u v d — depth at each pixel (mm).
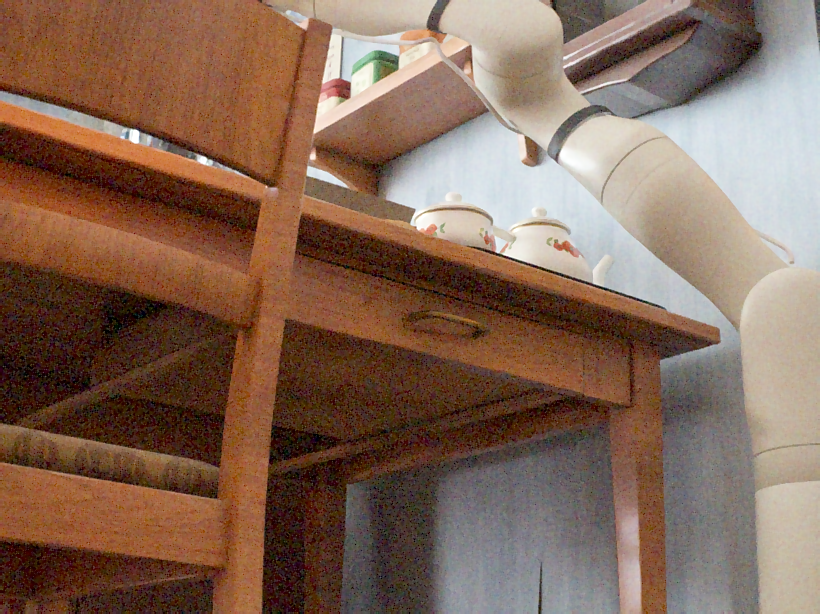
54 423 1855
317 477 2104
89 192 1226
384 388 1608
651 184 1227
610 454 1802
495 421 1835
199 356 1455
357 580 2179
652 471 1599
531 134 1362
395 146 2308
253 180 1267
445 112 2183
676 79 1781
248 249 1322
